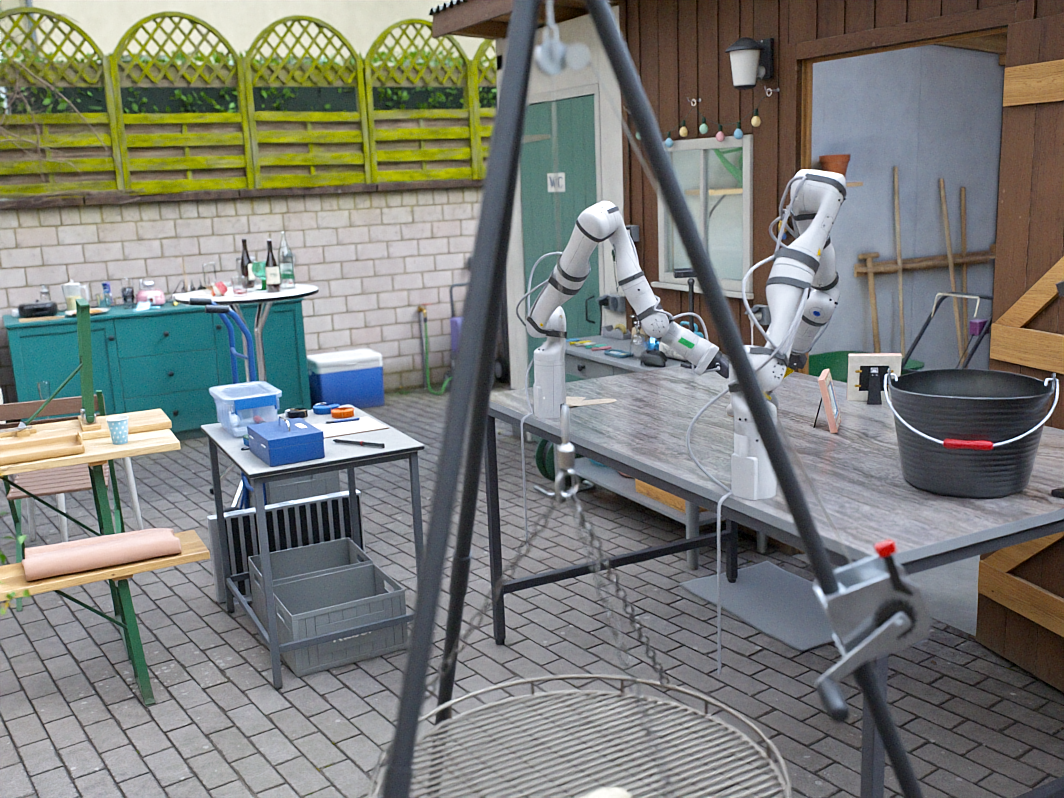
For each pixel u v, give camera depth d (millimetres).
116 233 6947
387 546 4687
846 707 1338
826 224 2270
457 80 7970
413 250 7934
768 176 4180
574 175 5511
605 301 5288
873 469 2472
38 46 6639
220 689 3423
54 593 4305
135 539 3363
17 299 6740
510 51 1235
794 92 3970
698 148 4529
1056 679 3162
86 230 6860
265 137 7374
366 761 2961
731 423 2969
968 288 6232
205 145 7225
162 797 2829
